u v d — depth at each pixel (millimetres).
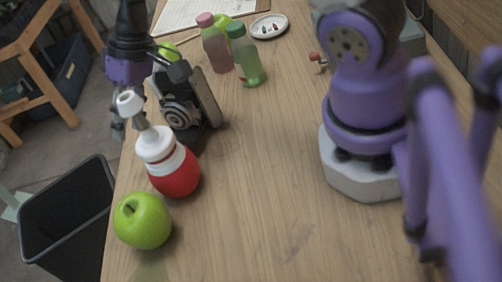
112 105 535
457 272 107
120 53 489
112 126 547
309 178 525
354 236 449
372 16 323
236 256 474
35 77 2090
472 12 483
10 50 1941
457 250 112
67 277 1197
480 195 123
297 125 598
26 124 2657
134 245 476
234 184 554
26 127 2624
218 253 484
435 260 332
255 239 484
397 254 417
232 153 596
